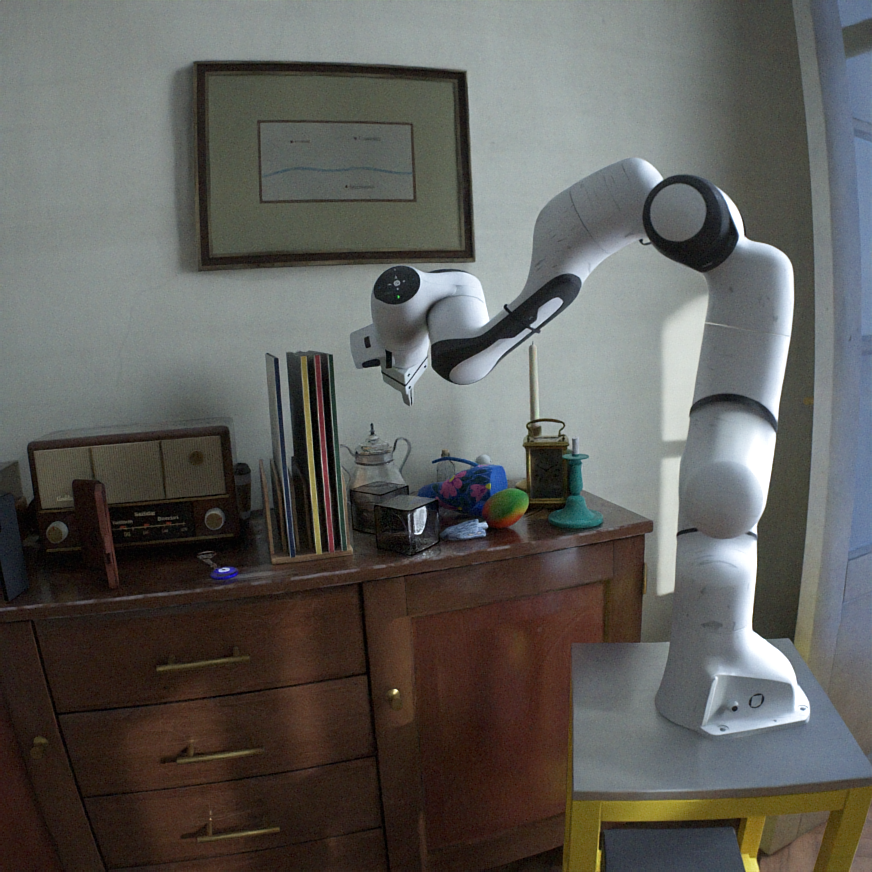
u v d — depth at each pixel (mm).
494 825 1166
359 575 995
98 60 1143
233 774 983
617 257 1570
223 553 1077
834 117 1014
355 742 1043
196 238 1245
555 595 1134
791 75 1688
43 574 970
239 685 968
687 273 1643
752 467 701
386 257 1372
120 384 1254
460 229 1417
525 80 1436
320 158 1301
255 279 1313
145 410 1277
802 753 715
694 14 1557
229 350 1316
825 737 738
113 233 1209
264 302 1325
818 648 1170
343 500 1031
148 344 1262
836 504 1125
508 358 1514
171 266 1256
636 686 926
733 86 1623
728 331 737
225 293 1298
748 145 1661
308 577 970
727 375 740
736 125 1641
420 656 1066
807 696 838
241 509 1202
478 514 1223
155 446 1046
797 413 1837
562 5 1438
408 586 1035
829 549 1135
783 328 722
